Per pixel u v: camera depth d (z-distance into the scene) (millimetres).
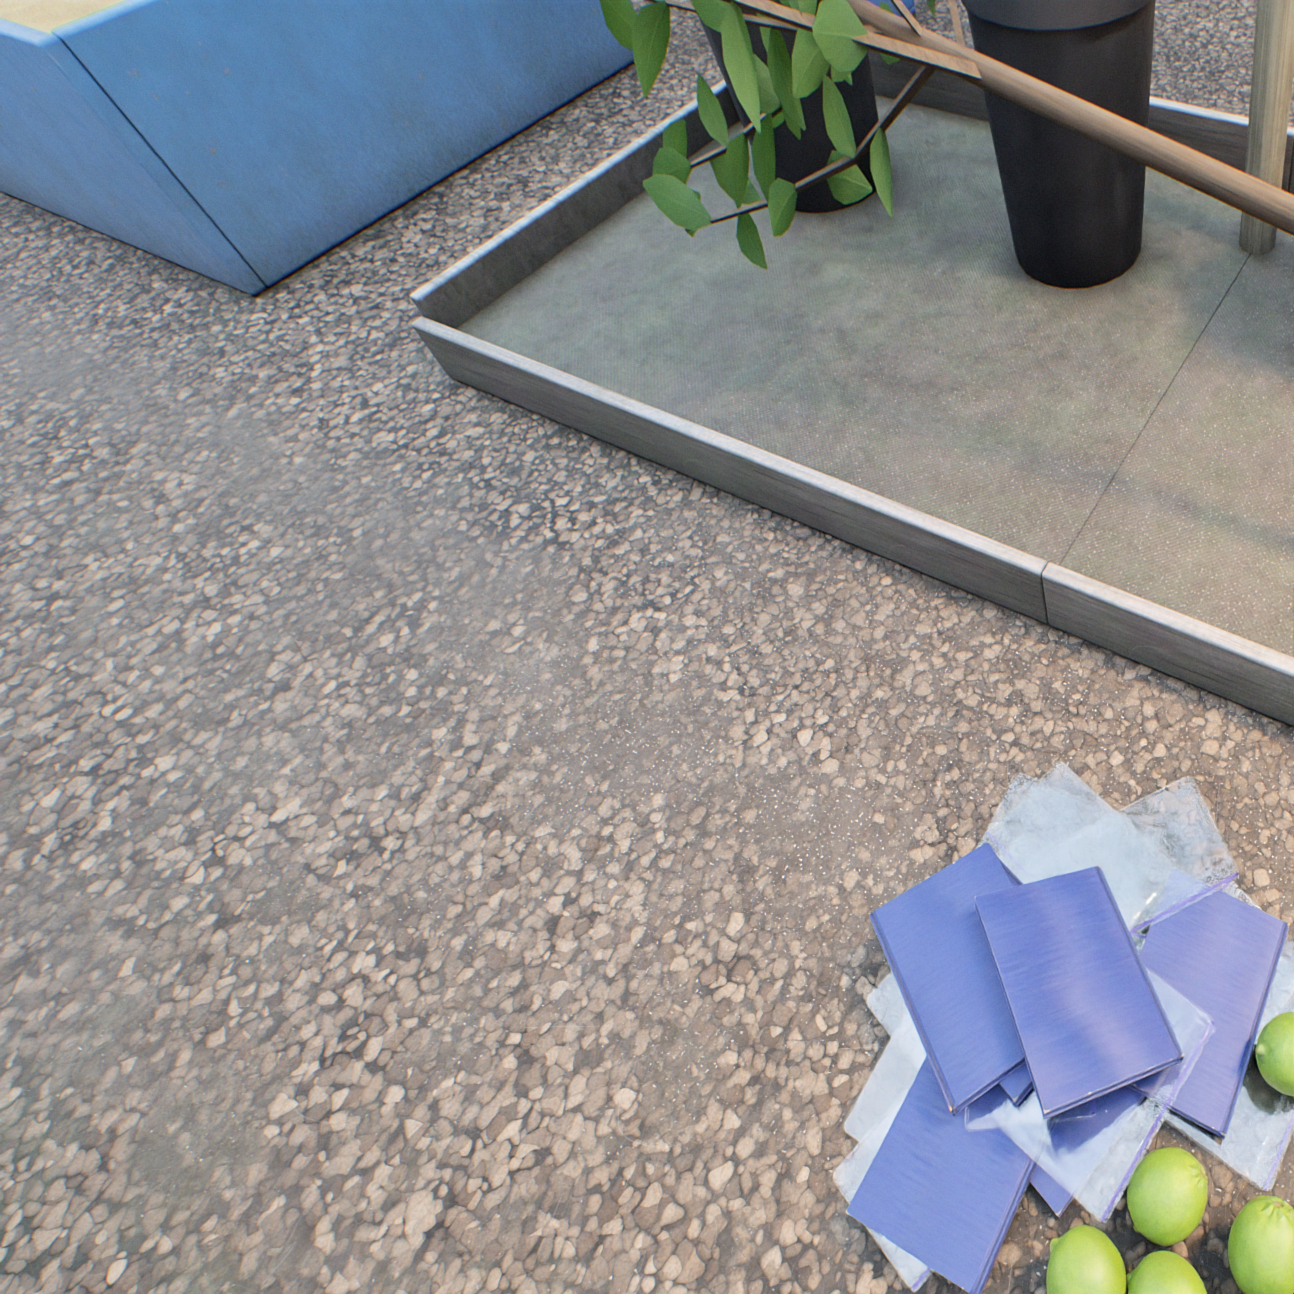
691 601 827
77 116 979
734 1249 541
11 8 1202
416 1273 538
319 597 840
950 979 562
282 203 1114
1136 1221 507
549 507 900
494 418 979
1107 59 828
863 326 980
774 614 817
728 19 554
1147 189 1128
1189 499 822
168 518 903
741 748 738
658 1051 606
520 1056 606
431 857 689
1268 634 733
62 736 759
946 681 771
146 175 1005
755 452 836
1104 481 837
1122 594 731
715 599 828
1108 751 729
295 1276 538
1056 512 816
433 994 631
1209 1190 553
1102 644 779
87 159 1050
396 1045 612
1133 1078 525
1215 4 1560
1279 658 692
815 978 631
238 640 813
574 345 972
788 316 994
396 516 898
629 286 1033
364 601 836
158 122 994
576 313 1005
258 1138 581
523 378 931
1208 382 914
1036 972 546
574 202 1075
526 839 696
